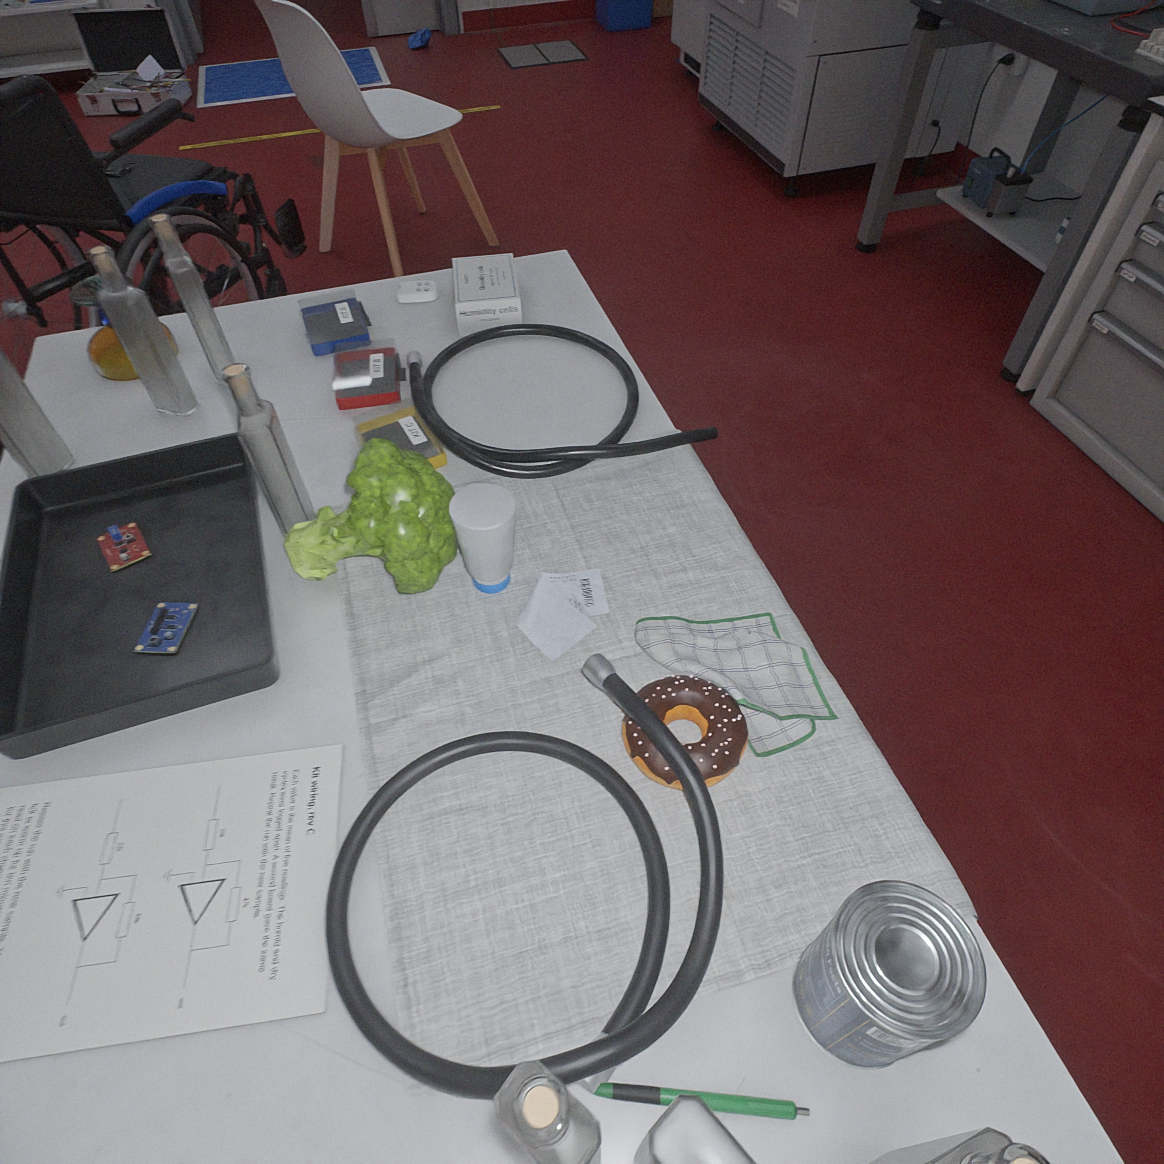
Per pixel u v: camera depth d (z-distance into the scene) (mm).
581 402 976
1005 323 2414
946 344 2346
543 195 3080
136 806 633
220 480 891
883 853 596
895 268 2648
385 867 598
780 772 642
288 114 3721
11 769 660
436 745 665
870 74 2709
